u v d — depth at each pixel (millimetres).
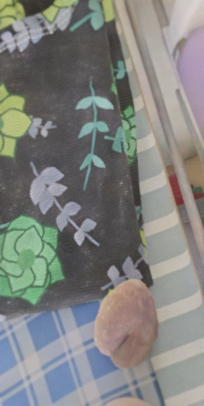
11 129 904
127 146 904
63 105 908
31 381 866
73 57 917
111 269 867
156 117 1444
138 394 860
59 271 866
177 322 874
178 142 1549
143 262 868
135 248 869
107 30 928
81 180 893
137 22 961
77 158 897
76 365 868
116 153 893
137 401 714
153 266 886
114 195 884
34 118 905
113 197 884
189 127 927
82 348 871
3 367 870
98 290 866
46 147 899
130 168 899
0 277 869
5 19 934
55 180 892
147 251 889
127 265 867
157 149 917
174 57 918
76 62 915
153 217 895
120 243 872
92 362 868
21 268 870
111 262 869
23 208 886
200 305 878
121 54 921
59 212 882
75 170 895
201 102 886
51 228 876
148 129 915
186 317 875
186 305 877
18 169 896
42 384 865
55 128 903
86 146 899
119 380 863
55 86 913
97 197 888
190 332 872
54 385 865
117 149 894
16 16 935
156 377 864
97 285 865
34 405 862
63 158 897
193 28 890
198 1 856
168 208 897
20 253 875
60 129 903
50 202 884
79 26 924
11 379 867
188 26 884
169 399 860
